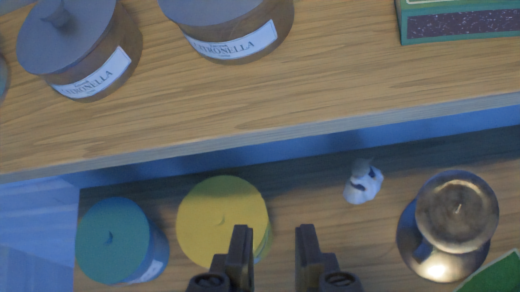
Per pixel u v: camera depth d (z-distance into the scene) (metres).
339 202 0.653
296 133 0.276
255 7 0.246
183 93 0.294
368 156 0.670
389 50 0.271
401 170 0.650
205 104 0.286
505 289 0.549
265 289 0.627
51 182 0.815
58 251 1.340
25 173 0.308
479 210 0.476
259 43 0.277
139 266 0.580
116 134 0.294
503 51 0.254
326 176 0.673
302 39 0.289
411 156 0.654
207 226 0.577
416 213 0.491
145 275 0.626
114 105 0.304
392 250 0.609
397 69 0.265
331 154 0.685
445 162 0.639
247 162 0.698
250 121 0.274
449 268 0.574
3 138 0.320
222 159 0.683
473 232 0.468
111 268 0.585
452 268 0.573
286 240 0.649
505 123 0.626
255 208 0.573
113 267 0.584
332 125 0.269
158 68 0.308
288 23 0.288
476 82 0.250
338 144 0.658
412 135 0.645
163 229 0.700
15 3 0.378
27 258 1.342
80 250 0.607
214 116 0.281
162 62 0.309
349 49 0.278
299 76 0.279
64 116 0.312
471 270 0.567
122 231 0.602
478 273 0.564
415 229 0.604
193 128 0.281
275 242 0.651
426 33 0.259
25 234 1.127
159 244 0.636
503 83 0.246
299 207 0.664
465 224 0.474
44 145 0.306
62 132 0.307
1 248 1.232
